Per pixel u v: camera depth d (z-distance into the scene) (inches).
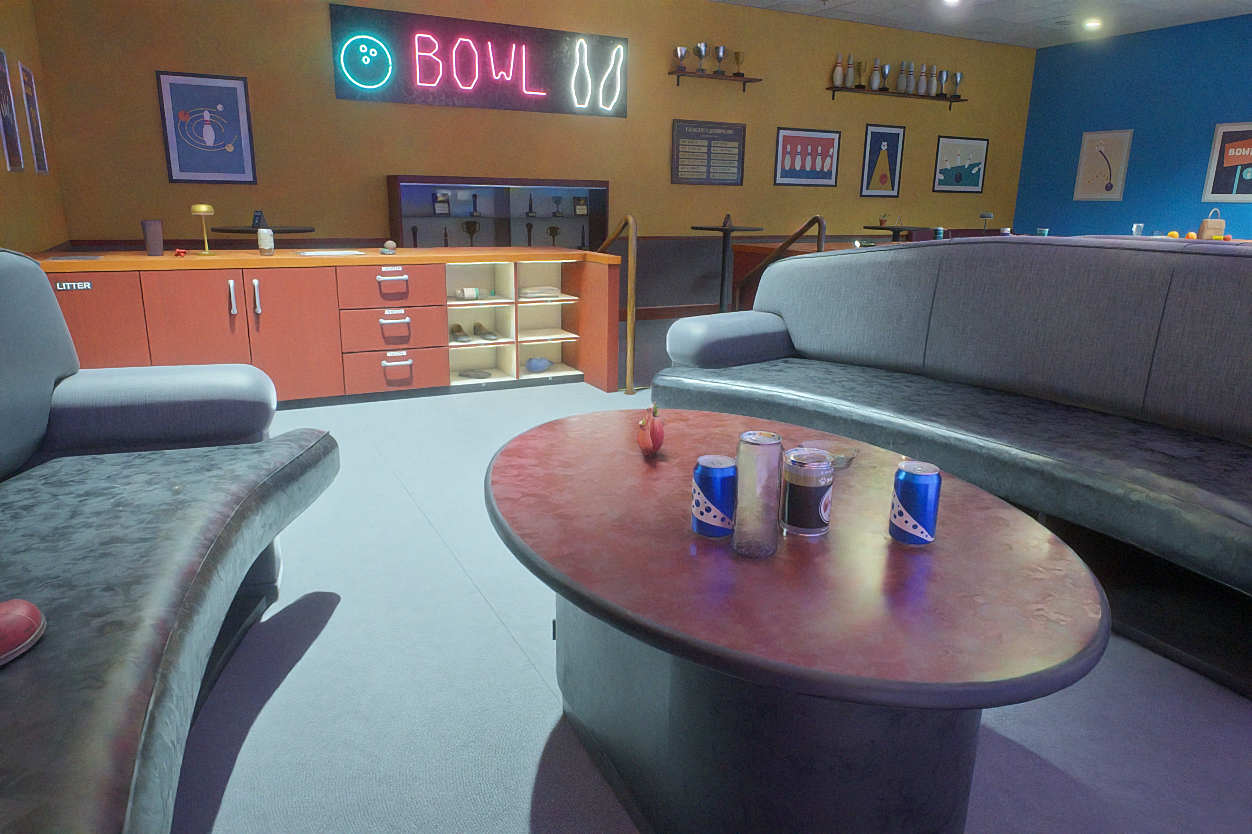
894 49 391.56
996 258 100.82
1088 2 333.10
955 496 55.22
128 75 256.53
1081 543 90.79
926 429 88.37
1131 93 393.87
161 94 261.21
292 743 61.15
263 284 146.09
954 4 340.63
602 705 55.64
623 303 356.42
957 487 56.97
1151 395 87.54
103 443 73.54
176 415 74.40
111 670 39.73
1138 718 65.95
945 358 106.36
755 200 375.36
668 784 47.22
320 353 153.38
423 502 109.19
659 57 337.12
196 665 45.70
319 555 92.76
